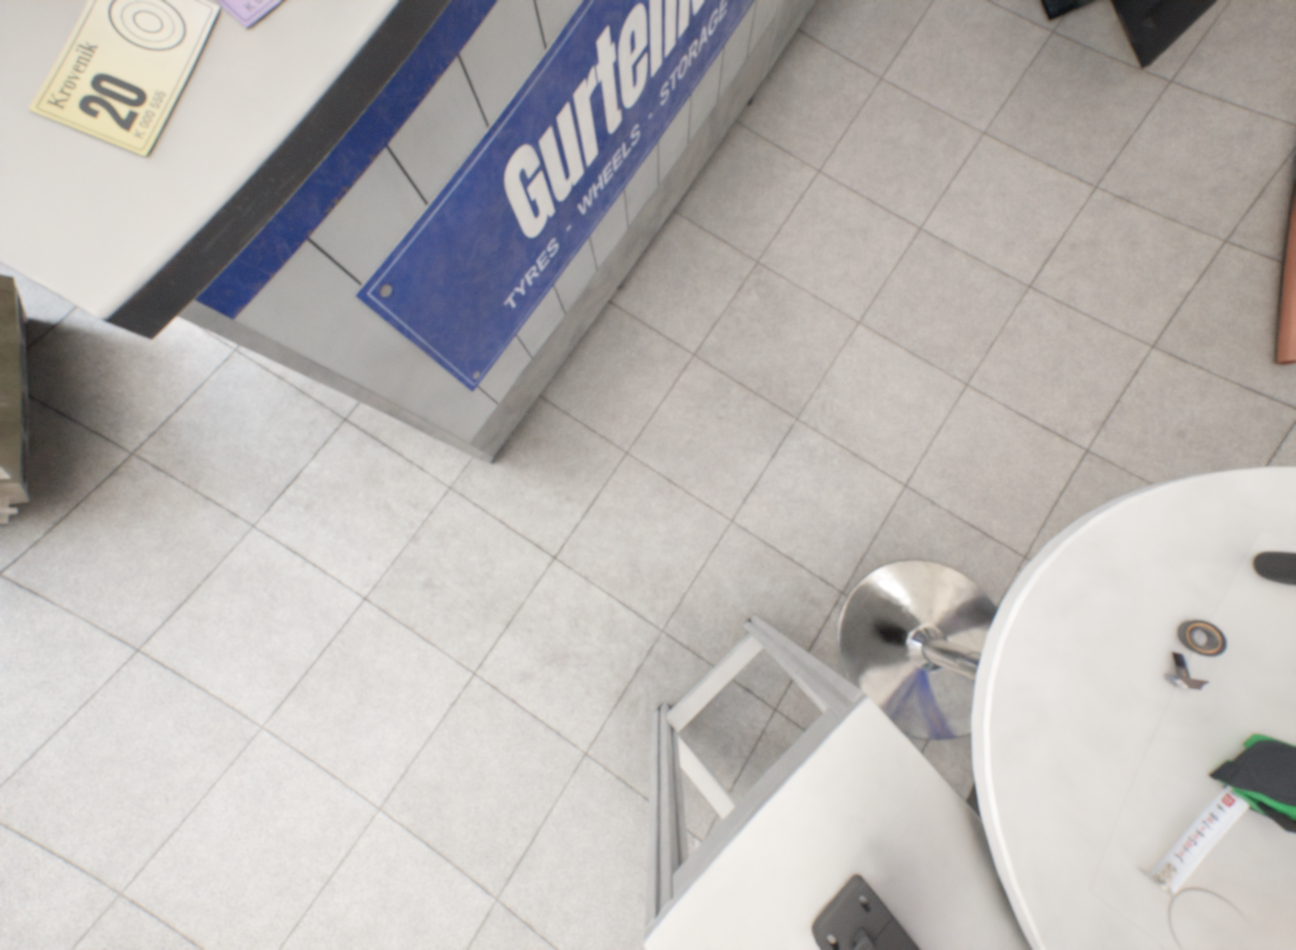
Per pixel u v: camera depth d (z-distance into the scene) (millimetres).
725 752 1193
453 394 903
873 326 1369
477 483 1288
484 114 620
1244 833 504
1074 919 489
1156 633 529
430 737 1192
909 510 1290
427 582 1247
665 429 1316
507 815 1168
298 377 1326
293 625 1229
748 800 579
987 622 1235
